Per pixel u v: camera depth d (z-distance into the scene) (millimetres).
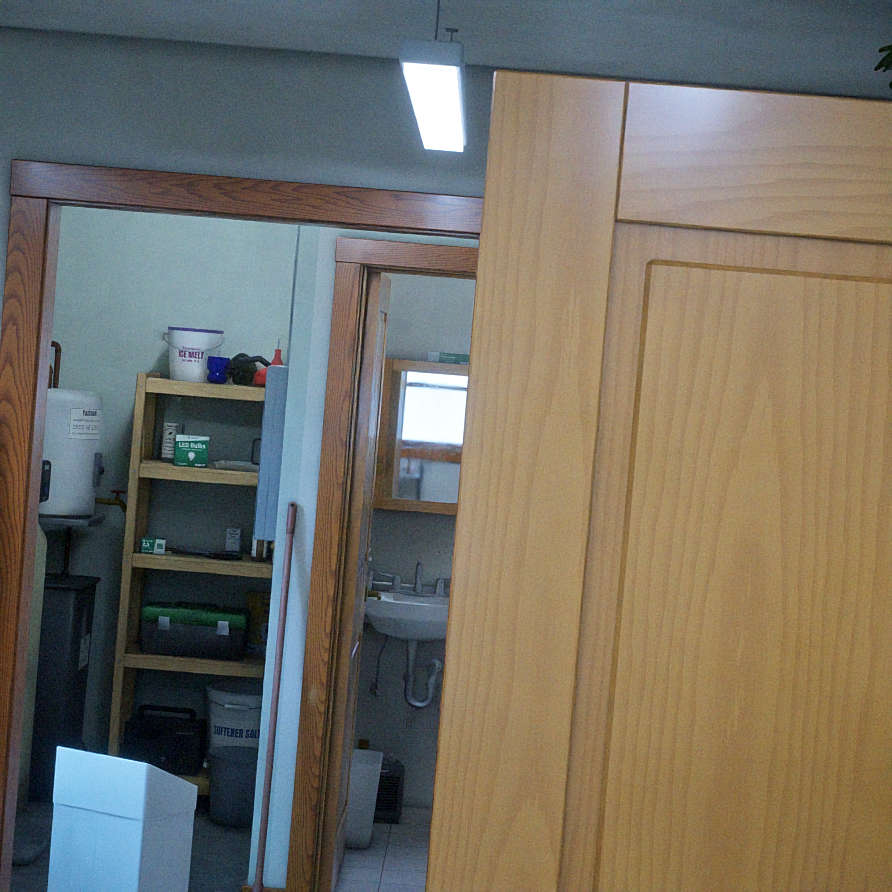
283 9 4196
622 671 1993
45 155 4792
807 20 3824
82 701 8739
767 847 1996
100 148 4789
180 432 8790
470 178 4778
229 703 8661
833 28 3886
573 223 1976
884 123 1968
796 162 1971
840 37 3979
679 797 1996
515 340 1981
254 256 8939
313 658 7017
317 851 7099
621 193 1974
